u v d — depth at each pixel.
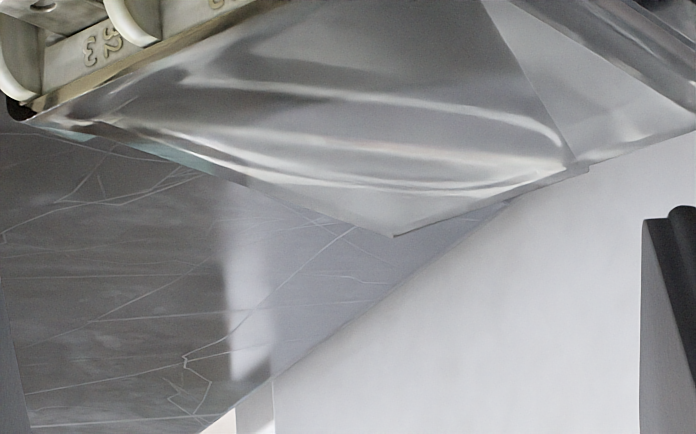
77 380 0.289
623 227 0.228
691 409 0.070
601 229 0.232
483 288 0.254
